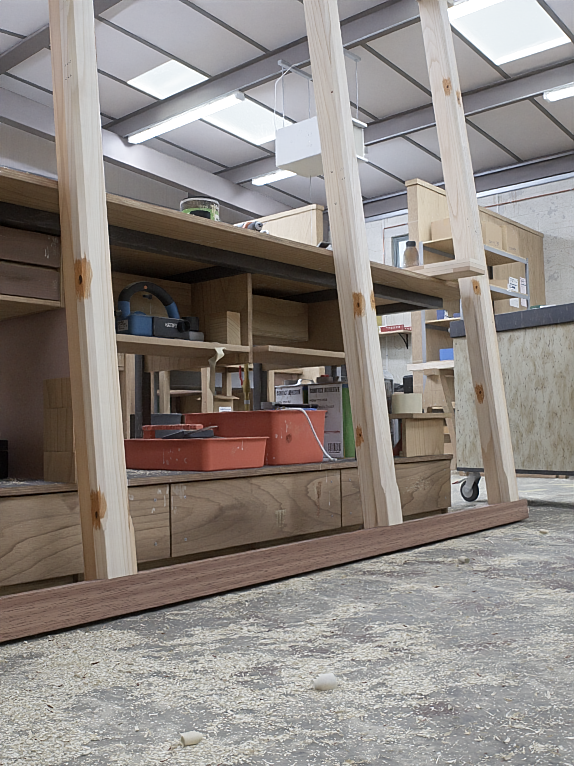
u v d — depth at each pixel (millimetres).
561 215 8490
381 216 9994
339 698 1015
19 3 5919
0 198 1679
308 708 983
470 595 1618
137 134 7844
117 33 6442
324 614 1483
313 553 1901
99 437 1493
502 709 961
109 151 7831
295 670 1137
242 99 6978
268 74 6696
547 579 1757
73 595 1391
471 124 7914
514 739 866
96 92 1619
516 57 6637
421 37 6369
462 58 6670
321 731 898
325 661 1177
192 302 2510
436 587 1695
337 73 2342
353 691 1043
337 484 2540
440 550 2212
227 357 2372
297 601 1599
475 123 7909
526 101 7393
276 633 1331
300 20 6186
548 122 7814
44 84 7349
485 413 2828
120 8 6079
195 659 1200
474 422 3506
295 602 1590
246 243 2149
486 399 2828
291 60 6527
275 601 1596
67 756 839
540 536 2424
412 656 1194
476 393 2854
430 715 948
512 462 2800
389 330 9599
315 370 7293
